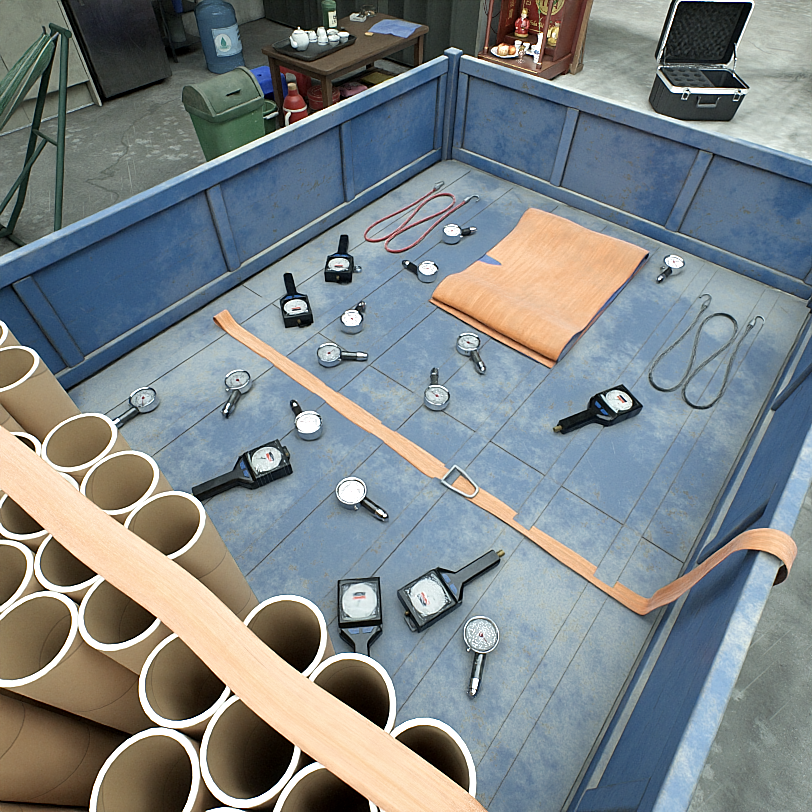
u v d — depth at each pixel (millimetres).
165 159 2966
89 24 3083
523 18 3734
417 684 779
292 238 1405
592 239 1416
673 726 522
